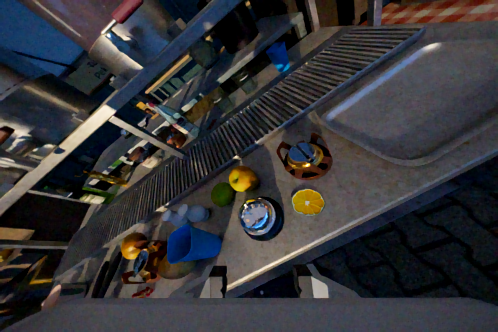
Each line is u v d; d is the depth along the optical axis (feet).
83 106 1.532
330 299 0.230
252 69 8.911
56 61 7.821
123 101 1.295
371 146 0.956
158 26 1.200
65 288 1.580
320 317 0.199
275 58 1.924
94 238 2.072
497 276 1.853
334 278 2.547
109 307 0.230
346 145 1.099
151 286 1.290
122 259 1.672
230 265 1.055
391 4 1.908
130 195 2.228
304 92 1.509
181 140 2.399
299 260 2.445
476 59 0.965
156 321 0.204
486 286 1.852
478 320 0.186
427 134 0.883
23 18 5.645
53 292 1.632
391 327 0.182
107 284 1.458
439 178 0.769
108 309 0.227
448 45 1.078
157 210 1.714
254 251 1.025
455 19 1.346
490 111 0.797
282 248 0.951
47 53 7.240
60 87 1.448
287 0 2.796
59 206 5.611
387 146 0.954
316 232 0.907
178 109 2.731
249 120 1.864
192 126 2.234
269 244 1.001
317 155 1.014
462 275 1.972
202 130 2.377
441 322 0.185
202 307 0.223
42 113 1.311
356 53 1.440
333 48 1.773
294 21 2.324
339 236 2.355
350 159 1.033
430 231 2.302
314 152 0.999
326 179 1.041
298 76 1.704
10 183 1.640
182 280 1.176
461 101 0.886
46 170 1.480
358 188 0.919
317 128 1.306
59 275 2.024
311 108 1.408
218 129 1.965
